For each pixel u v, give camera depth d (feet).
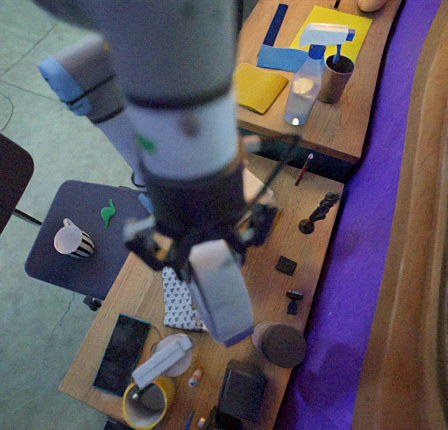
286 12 2.841
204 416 1.672
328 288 1.920
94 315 4.302
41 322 4.248
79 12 0.407
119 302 1.950
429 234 1.059
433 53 1.478
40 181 5.260
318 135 2.189
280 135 0.625
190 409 1.688
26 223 4.916
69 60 0.984
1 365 4.039
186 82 0.386
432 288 0.939
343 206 2.344
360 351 1.136
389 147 1.718
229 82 0.443
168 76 0.375
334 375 1.281
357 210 1.928
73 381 1.747
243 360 1.803
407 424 0.827
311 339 1.852
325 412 1.215
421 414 0.826
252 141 0.607
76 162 5.420
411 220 1.083
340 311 1.544
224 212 0.590
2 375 3.994
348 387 1.107
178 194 0.527
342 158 2.194
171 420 1.663
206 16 0.337
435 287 0.940
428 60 1.493
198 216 0.578
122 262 3.103
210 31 0.354
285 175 2.349
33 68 6.505
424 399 0.824
